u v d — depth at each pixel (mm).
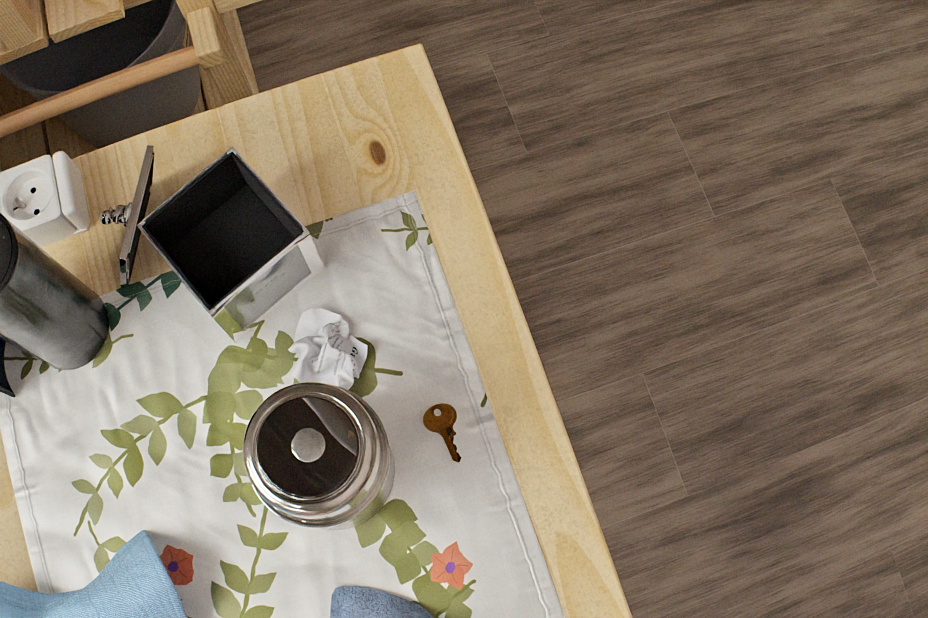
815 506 1368
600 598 634
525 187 1511
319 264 685
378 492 572
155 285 699
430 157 723
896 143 1527
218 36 961
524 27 1591
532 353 681
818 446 1392
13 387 679
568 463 660
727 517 1367
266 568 642
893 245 1477
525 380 676
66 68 1373
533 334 1447
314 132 731
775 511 1367
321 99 738
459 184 717
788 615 1325
